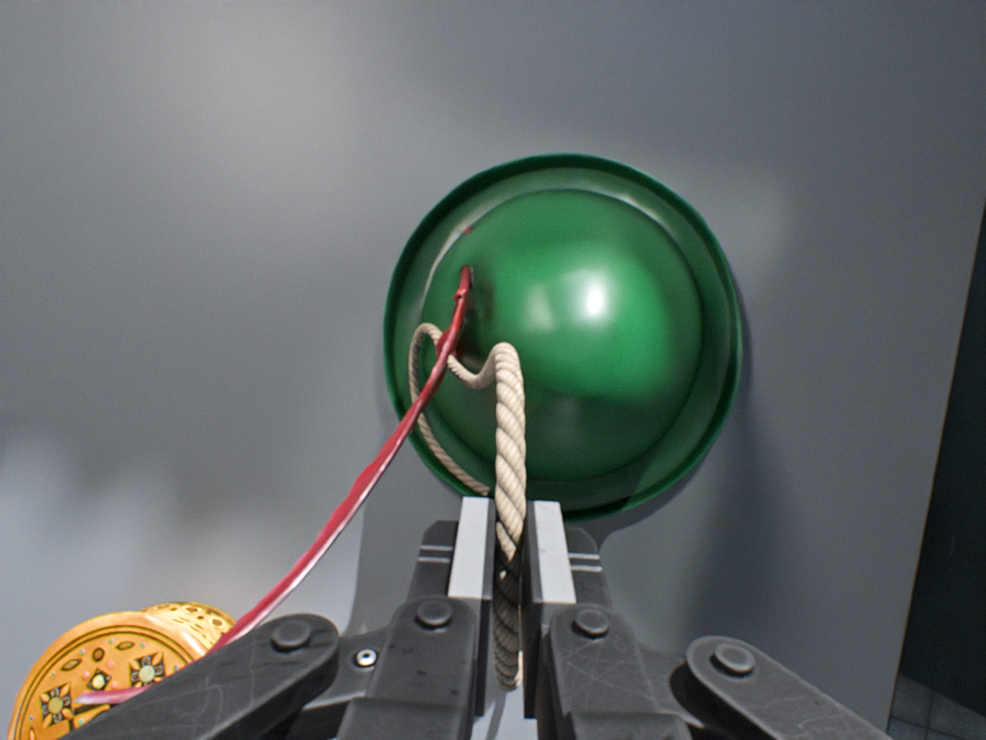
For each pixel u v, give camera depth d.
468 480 0.390
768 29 0.451
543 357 0.277
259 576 0.393
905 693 1.048
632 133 0.440
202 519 0.402
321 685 0.079
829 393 0.400
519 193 0.431
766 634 0.374
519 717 0.372
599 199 0.370
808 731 0.072
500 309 0.297
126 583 0.396
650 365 0.294
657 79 0.447
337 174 0.443
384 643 0.082
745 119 0.438
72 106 0.463
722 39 0.451
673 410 0.359
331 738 0.080
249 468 0.406
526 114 0.446
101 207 0.446
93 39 0.473
